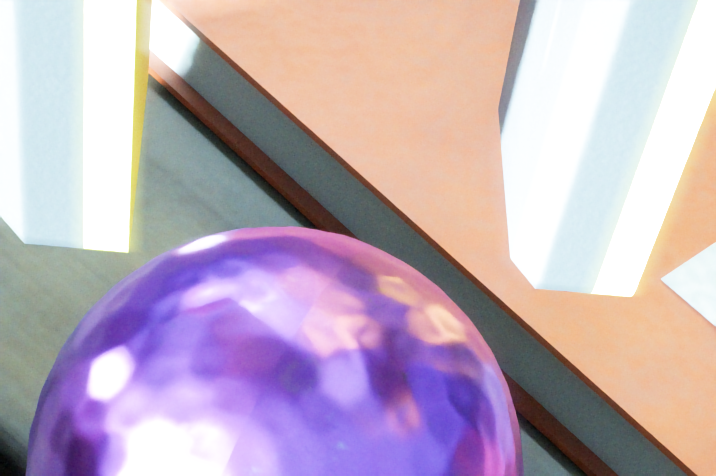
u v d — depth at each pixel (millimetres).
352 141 204
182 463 142
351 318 147
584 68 116
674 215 208
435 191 202
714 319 199
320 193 211
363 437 143
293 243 154
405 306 151
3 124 119
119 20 110
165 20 216
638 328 196
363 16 217
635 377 192
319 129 204
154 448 143
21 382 189
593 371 191
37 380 190
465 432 149
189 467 142
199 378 143
